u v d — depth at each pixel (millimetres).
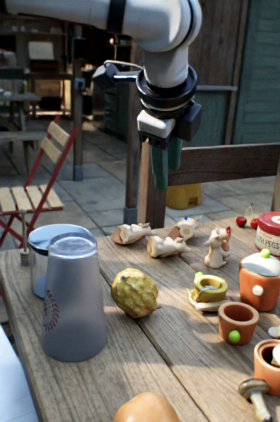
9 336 1512
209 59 4170
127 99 5429
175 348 557
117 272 741
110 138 6043
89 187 3810
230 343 571
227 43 4190
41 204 1926
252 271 627
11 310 622
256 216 1047
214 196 3747
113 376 503
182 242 780
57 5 381
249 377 513
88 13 384
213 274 753
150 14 380
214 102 4414
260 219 849
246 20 4178
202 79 4214
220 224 983
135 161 2781
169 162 614
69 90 7993
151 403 382
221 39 4144
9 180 3872
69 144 1873
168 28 384
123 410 383
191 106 478
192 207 3444
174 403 469
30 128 6427
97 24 392
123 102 5558
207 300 637
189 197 3366
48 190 1914
